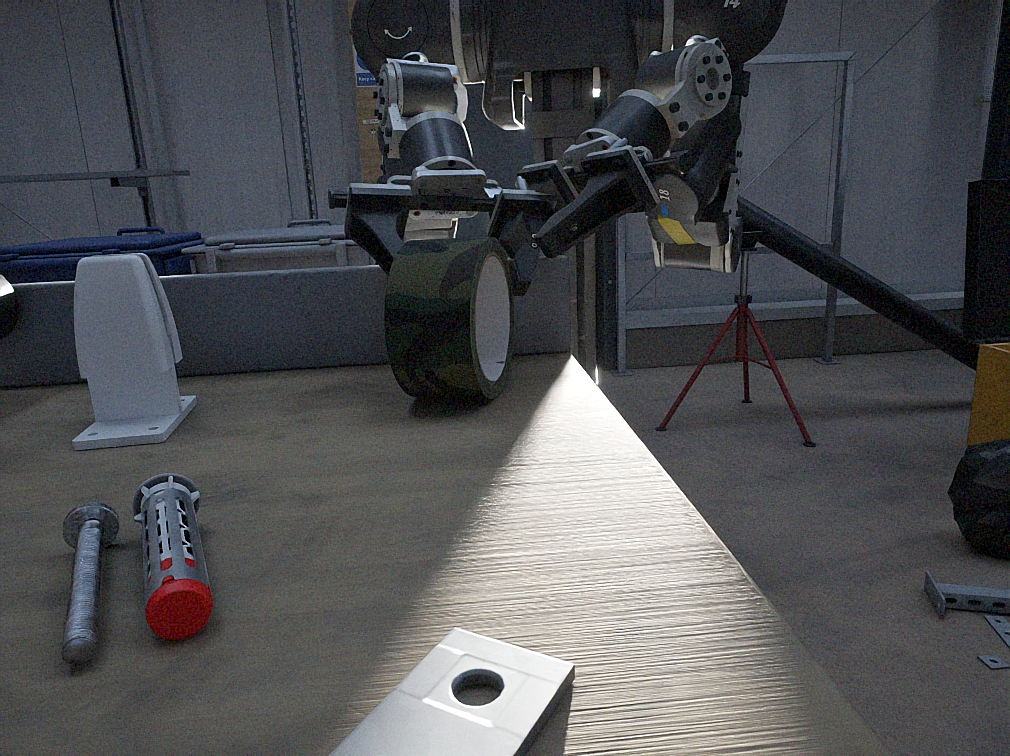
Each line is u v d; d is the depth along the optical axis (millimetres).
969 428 2425
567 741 177
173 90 3558
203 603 224
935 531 2033
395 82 548
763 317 3935
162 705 196
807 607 1703
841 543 1990
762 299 4112
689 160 450
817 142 3914
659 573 250
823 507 2210
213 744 181
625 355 3825
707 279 4057
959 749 1267
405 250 439
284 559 272
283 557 273
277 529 297
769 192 3961
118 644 224
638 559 260
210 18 3491
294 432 418
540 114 691
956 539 1984
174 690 201
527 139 3815
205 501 328
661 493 315
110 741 183
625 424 407
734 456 2646
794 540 2018
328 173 3725
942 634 1582
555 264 566
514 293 506
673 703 188
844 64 3533
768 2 625
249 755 177
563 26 642
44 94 3510
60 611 244
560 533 282
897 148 3963
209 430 429
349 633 224
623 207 475
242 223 3749
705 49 525
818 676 196
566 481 332
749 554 1954
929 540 1985
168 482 291
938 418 2952
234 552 279
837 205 3679
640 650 210
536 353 584
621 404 3329
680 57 522
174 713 192
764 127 3868
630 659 206
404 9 660
